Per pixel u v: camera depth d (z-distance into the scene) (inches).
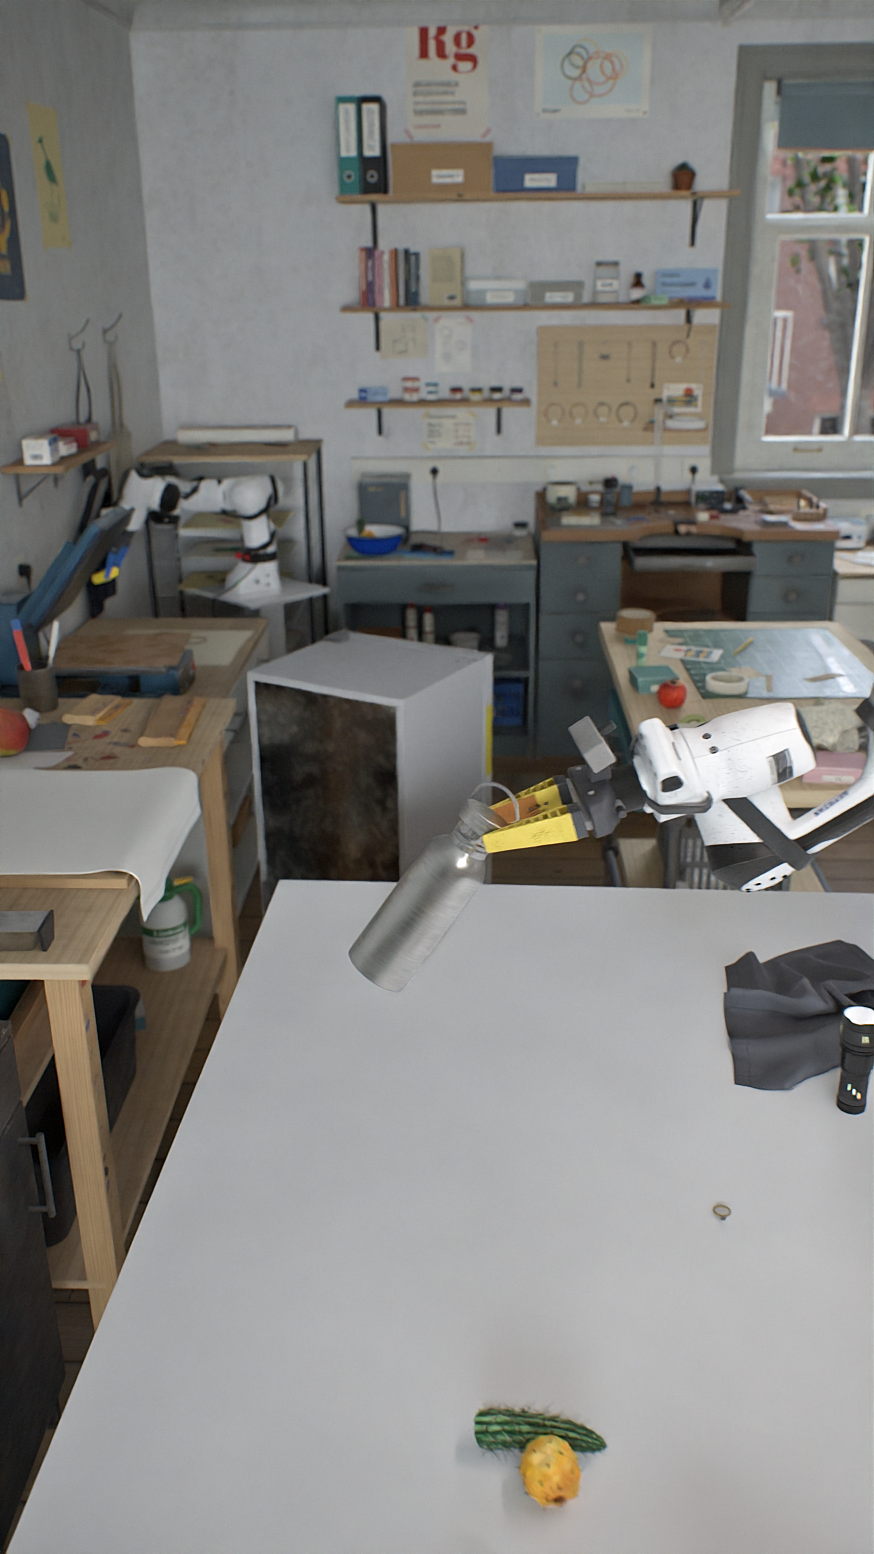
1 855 87.49
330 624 214.64
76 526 121.90
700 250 190.95
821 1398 49.87
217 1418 49.32
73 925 79.86
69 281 156.25
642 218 189.58
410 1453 47.77
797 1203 60.17
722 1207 59.91
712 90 182.97
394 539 188.77
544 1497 44.84
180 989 120.52
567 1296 54.93
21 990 94.46
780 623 140.99
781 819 53.59
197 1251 57.68
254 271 194.19
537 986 78.41
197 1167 63.05
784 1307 54.21
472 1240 58.13
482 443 202.63
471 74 183.23
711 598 206.75
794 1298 54.68
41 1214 87.44
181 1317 54.07
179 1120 115.83
